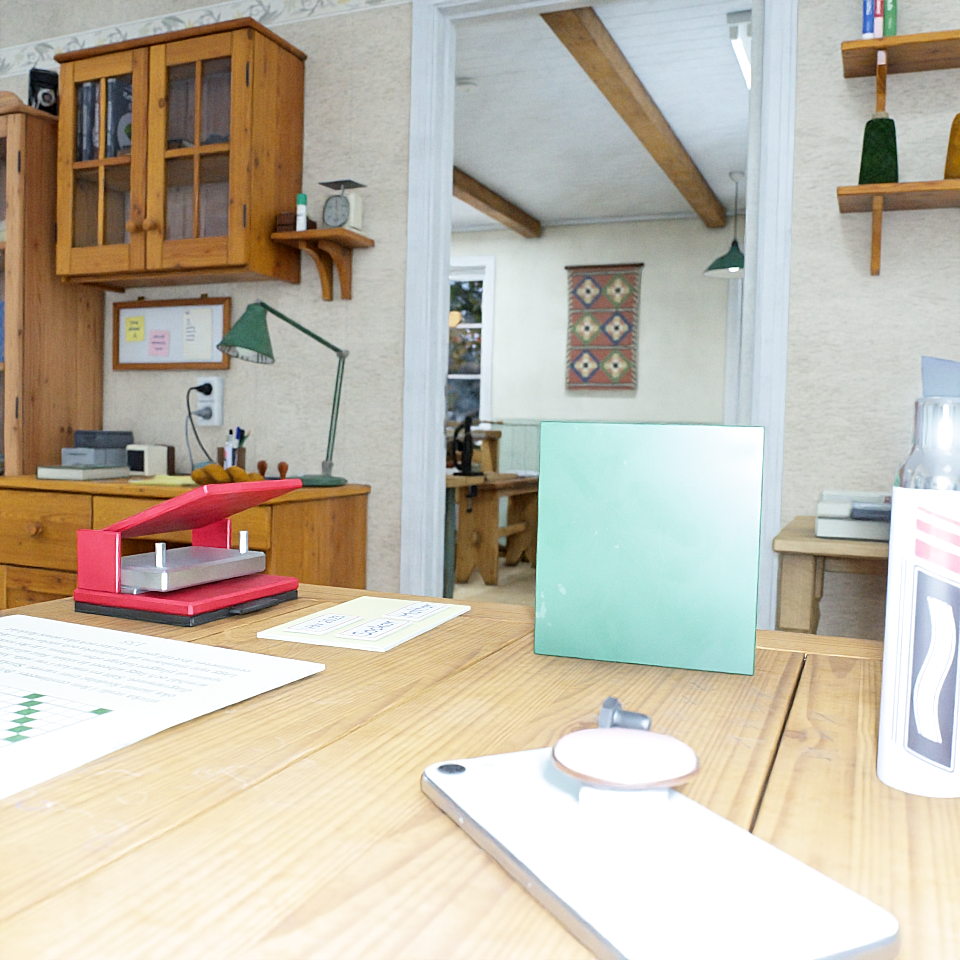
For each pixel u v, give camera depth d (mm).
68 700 369
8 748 312
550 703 399
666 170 4956
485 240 6937
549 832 252
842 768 326
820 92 2098
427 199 2475
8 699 367
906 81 2028
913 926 219
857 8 2060
